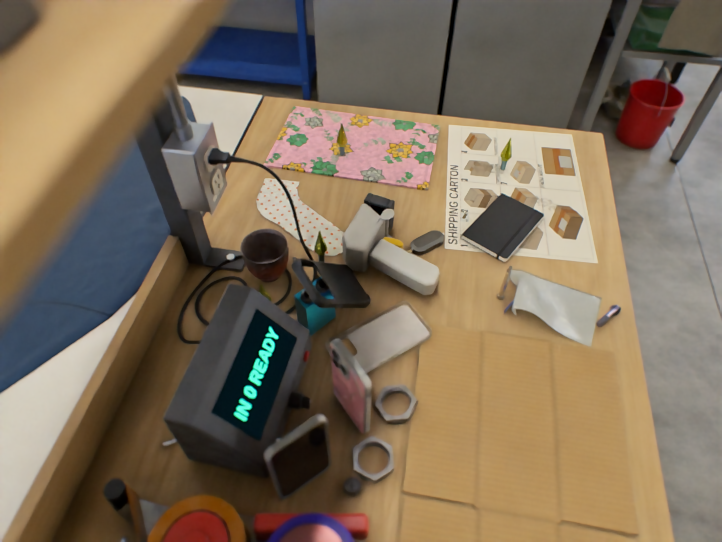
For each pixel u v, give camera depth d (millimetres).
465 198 1022
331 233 960
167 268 836
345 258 889
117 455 708
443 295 877
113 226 964
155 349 810
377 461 705
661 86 2509
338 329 834
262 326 712
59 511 647
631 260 2113
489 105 2490
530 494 673
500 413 741
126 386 762
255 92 2831
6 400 756
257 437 655
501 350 804
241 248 848
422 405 747
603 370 784
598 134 1151
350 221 982
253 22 3029
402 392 759
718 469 1599
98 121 176
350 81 2522
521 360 793
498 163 1087
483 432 723
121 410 748
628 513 660
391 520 660
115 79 188
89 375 781
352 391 668
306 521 541
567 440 717
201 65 2790
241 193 1027
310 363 796
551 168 1079
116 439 721
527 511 660
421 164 1078
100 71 191
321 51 2433
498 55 2303
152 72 204
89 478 689
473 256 931
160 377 780
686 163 2489
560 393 760
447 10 2198
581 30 2165
